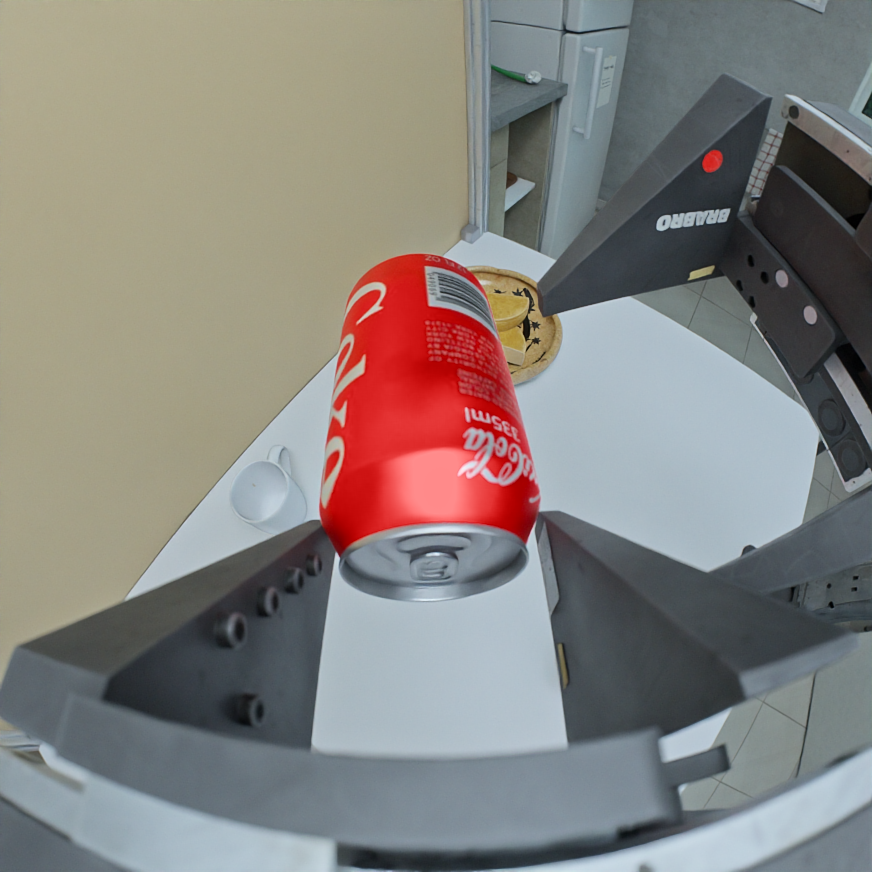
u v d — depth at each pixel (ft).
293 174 1.337
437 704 1.453
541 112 3.500
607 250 0.362
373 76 1.280
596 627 0.230
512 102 2.786
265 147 1.166
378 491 0.306
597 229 0.358
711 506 1.704
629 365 2.077
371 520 0.306
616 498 1.770
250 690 0.202
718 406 1.931
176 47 0.689
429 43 1.337
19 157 0.552
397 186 1.831
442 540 0.325
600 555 0.240
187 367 1.454
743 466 1.771
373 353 0.392
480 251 2.537
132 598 0.177
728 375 2.012
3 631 1.055
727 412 1.911
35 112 0.515
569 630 0.288
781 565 0.207
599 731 0.205
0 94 0.414
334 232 1.701
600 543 0.267
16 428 0.914
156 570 1.755
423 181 1.956
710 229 0.347
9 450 0.914
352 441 0.336
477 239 2.588
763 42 2.565
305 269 1.697
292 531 0.355
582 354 2.125
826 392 0.375
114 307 1.058
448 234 2.450
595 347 2.141
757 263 0.331
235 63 0.860
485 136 1.973
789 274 0.290
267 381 1.896
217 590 0.200
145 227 0.999
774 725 2.903
